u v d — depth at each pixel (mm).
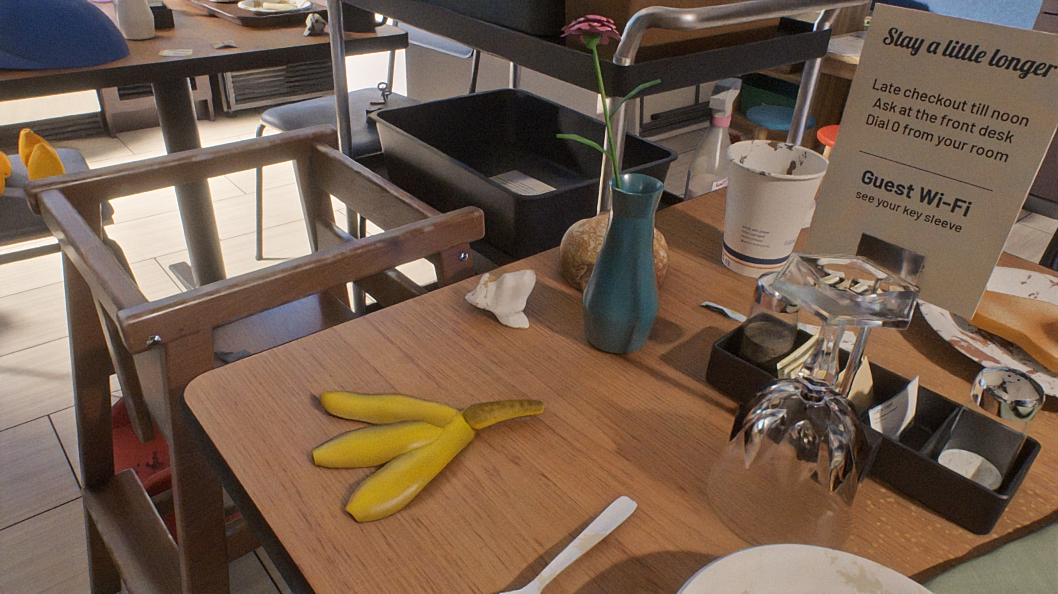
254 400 519
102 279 673
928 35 374
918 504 467
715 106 1139
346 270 732
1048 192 2693
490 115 1619
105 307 688
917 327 646
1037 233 2646
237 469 463
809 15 3166
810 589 371
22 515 1354
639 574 411
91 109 2876
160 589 934
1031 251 2517
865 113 407
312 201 1070
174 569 960
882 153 407
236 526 754
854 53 2695
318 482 457
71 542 1309
